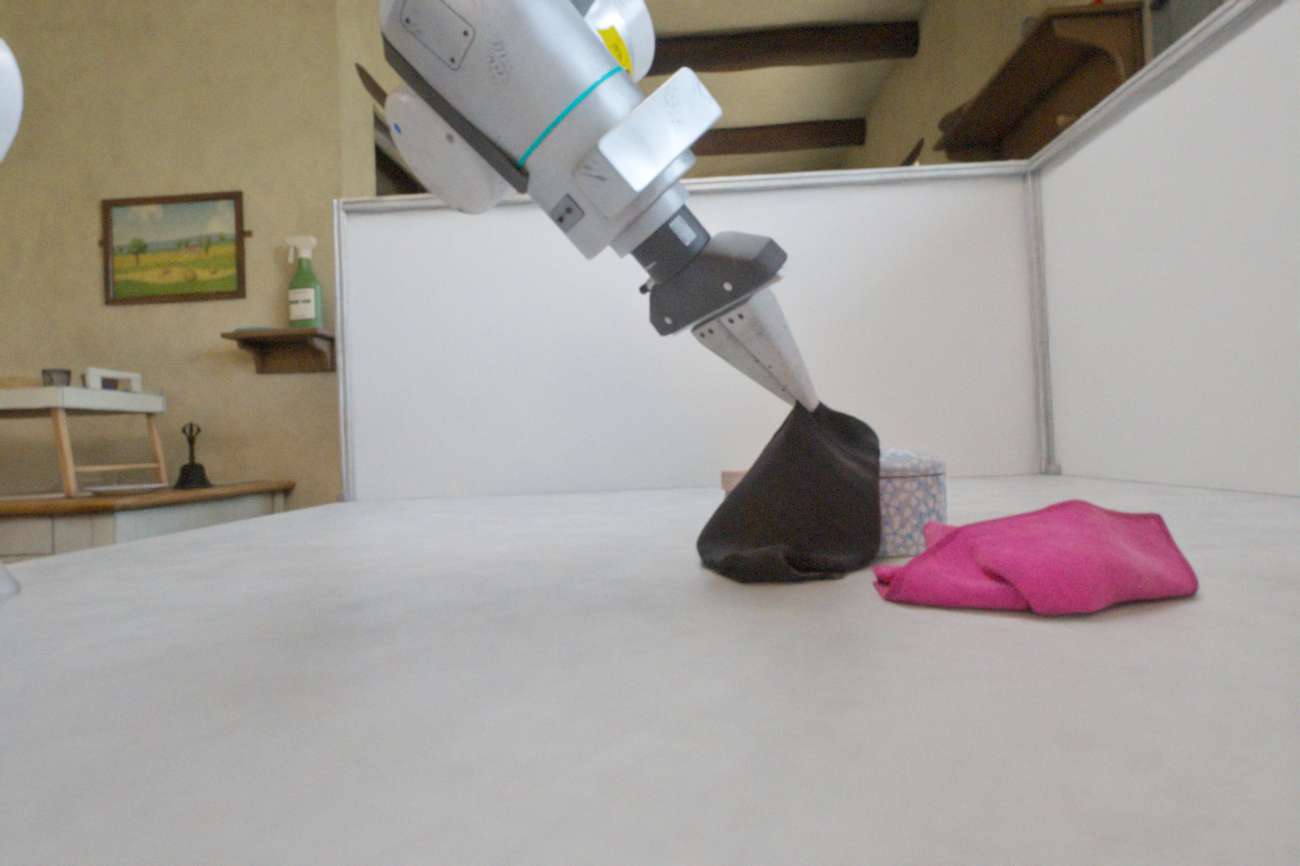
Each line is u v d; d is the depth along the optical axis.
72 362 2.247
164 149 2.240
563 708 0.242
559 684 0.266
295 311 2.099
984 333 1.277
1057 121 1.881
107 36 2.257
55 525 1.547
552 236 1.313
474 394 1.314
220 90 2.231
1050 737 0.204
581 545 0.623
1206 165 0.869
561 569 0.509
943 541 0.380
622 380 1.303
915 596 0.358
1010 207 1.279
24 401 1.588
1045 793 0.173
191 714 0.251
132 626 0.388
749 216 1.298
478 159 0.477
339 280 1.313
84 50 2.261
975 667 0.266
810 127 4.240
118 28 2.255
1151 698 0.229
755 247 0.432
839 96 3.949
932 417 1.279
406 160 0.529
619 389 1.303
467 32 0.391
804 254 1.293
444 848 0.160
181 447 2.221
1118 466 1.069
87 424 2.241
